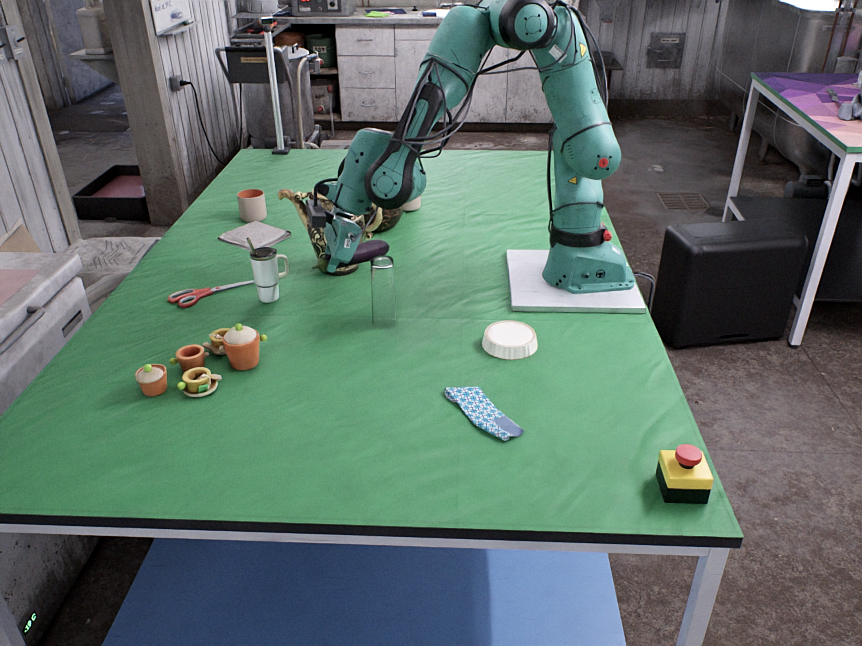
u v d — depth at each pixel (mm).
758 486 2428
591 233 1684
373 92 5886
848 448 2589
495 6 1412
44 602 1915
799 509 2337
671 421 1331
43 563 1911
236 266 1903
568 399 1391
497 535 1116
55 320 1939
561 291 1731
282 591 1806
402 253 1962
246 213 2132
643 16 6050
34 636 1874
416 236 2058
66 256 2020
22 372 1802
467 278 1831
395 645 1674
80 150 5712
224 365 1503
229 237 2039
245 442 1291
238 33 5181
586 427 1318
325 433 1310
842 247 3499
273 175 2517
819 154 4290
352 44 5706
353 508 1150
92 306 2450
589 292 1721
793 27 4296
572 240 1688
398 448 1273
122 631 1712
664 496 1153
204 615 1748
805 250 2967
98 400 1402
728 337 3185
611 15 5832
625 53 6206
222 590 1811
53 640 1950
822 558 2165
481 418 1338
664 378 1448
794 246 2950
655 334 1592
